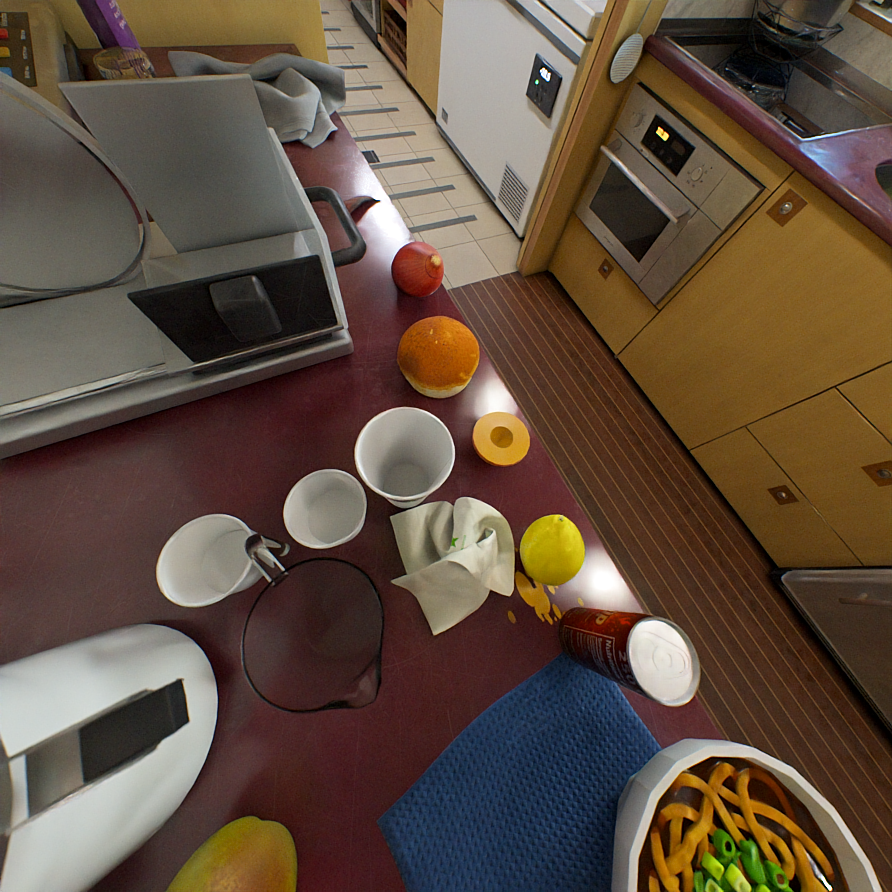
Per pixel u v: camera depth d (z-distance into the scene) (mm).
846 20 1066
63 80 470
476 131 1905
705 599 1264
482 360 458
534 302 1764
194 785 259
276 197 385
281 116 587
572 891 263
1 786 129
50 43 492
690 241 1153
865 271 844
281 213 401
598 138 1290
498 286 1775
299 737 278
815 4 966
